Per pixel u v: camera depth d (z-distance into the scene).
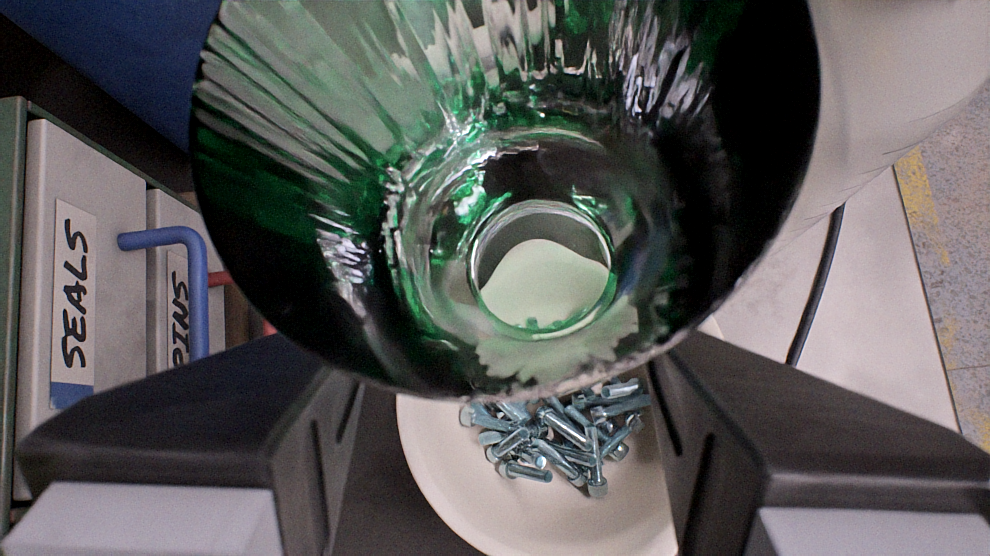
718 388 0.087
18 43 0.432
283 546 0.073
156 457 0.066
